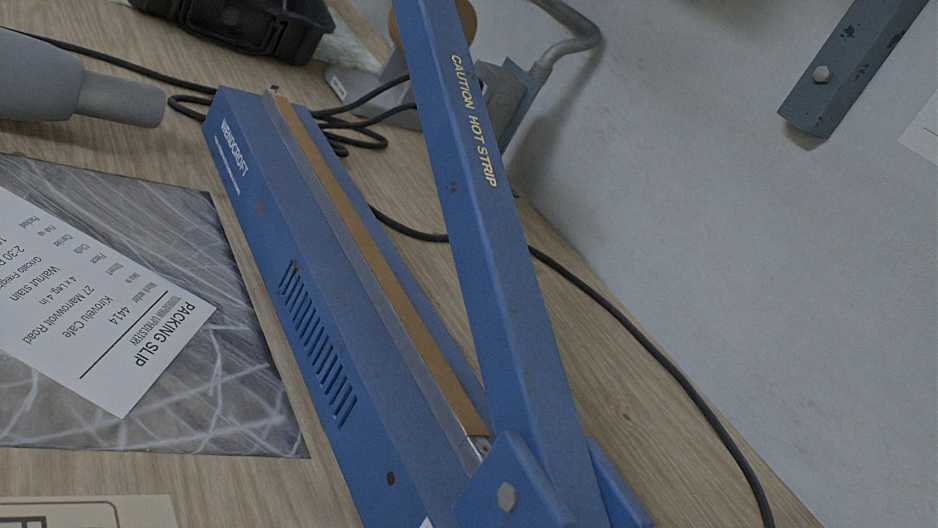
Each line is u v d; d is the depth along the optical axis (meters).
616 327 0.873
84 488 0.448
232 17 1.095
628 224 0.972
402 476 0.473
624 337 0.860
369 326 0.579
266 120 0.809
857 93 0.772
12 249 0.588
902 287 0.713
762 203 0.836
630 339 0.862
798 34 0.839
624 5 1.043
